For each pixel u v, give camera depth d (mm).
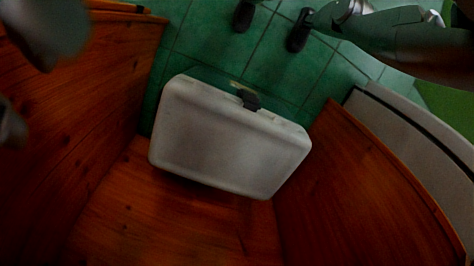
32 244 125
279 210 804
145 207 551
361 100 669
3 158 88
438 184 258
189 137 482
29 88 135
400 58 166
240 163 531
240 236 632
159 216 551
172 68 700
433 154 303
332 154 638
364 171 467
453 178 217
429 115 345
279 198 851
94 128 401
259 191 596
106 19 262
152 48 603
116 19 296
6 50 64
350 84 756
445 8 464
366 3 263
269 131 478
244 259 546
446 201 214
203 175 551
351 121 595
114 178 571
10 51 72
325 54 690
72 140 302
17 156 124
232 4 590
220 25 629
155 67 692
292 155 525
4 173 88
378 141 450
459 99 789
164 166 527
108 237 383
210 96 440
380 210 356
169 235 508
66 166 290
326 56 694
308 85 757
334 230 469
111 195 508
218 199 753
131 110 655
